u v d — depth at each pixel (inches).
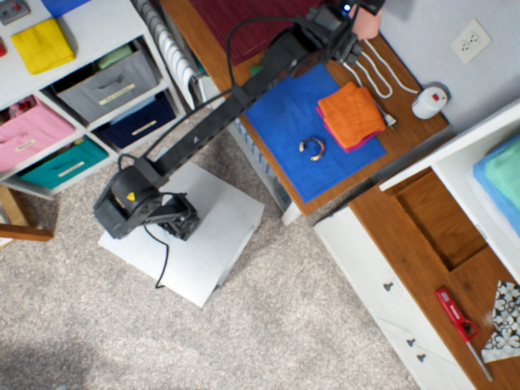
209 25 47.60
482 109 41.25
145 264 48.56
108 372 69.83
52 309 71.69
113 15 47.57
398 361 71.04
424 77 46.64
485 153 32.29
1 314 71.37
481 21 35.35
